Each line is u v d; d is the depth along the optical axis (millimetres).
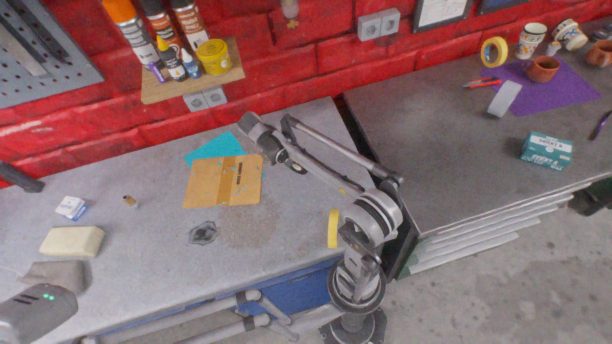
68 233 957
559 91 1140
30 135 1051
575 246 1690
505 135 1059
